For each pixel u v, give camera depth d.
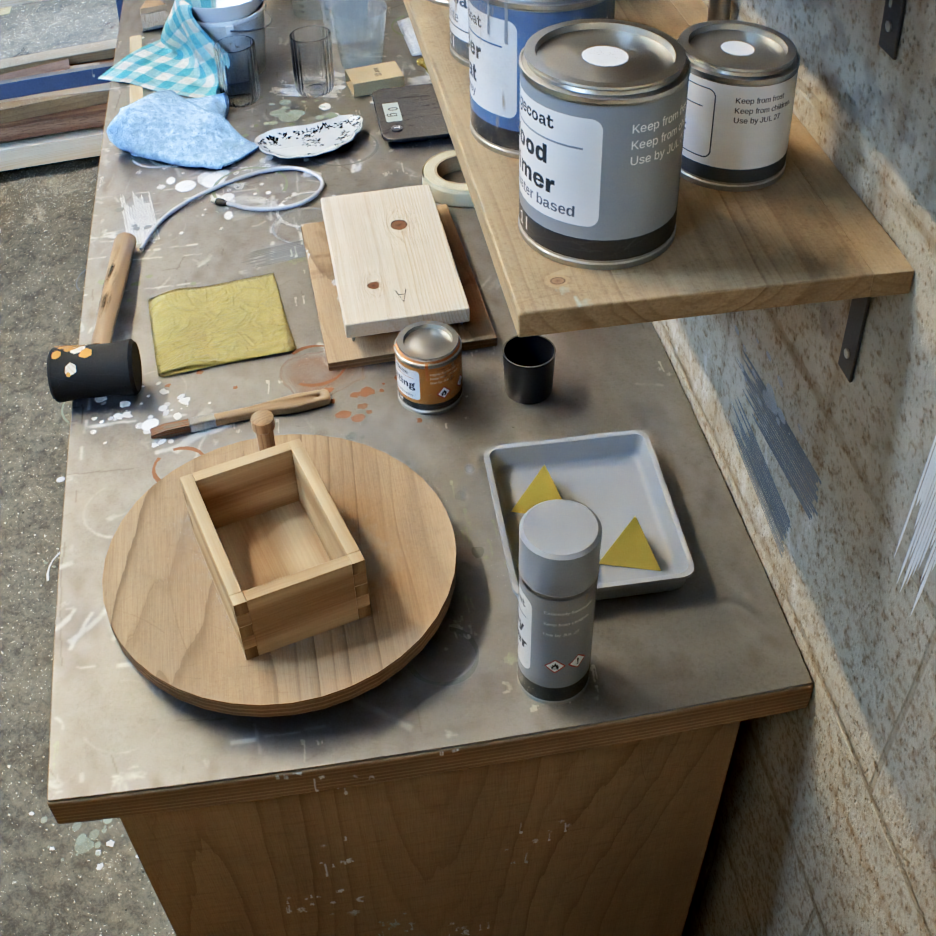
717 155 0.868
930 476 0.833
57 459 2.626
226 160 1.770
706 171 0.880
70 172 3.510
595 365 1.433
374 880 1.308
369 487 1.234
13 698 2.172
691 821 1.342
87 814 1.049
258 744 1.072
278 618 1.066
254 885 1.275
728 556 1.218
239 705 1.051
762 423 1.159
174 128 1.788
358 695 1.076
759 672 1.116
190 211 1.694
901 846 0.944
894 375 0.871
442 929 1.421
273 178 1.750
